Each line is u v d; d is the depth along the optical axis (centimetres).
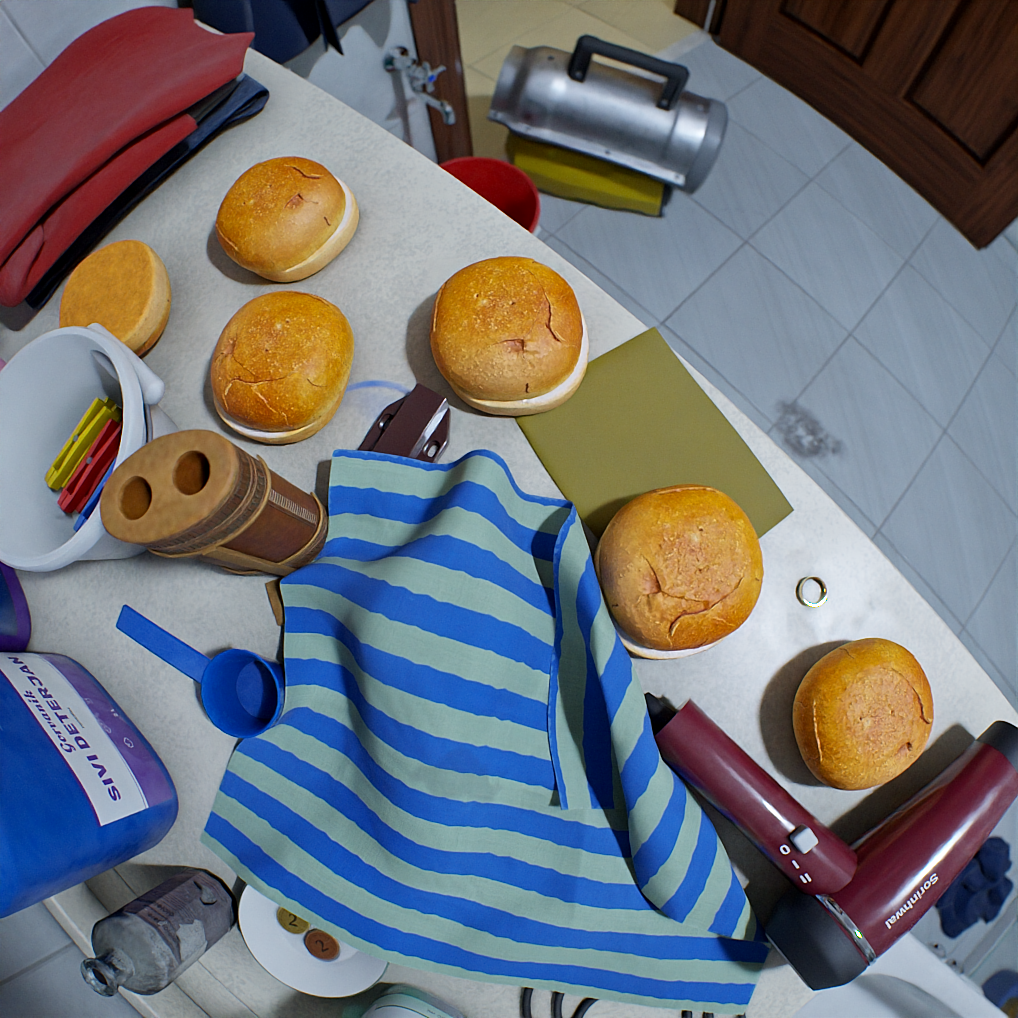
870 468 134.7
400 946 35.3
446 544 36.9
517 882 37.0
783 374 138.9
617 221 146.5
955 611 128.3
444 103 94.9
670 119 116.0
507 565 38.3
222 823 38.9
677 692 40.5
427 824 35.3
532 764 37.9
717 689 40.4
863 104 138.5
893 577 41.5
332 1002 36.5
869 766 33.9
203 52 45.0
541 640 39.4
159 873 38.3
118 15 44.5
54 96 43.6
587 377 44.2
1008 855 115.6
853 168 150.2
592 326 45.0
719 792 34.7
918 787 38.6
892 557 131.0
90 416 39.9
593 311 45.2
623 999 35.8
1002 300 142.8
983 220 135.5
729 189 148.2
